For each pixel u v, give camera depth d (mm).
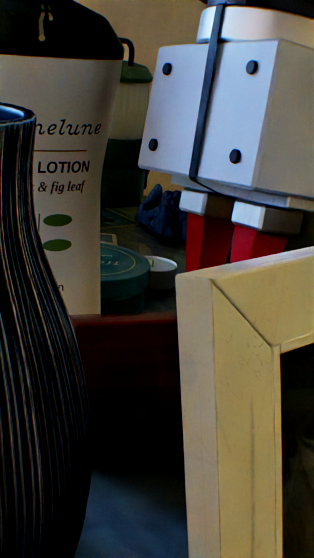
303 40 334
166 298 634
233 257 362
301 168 326
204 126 350
